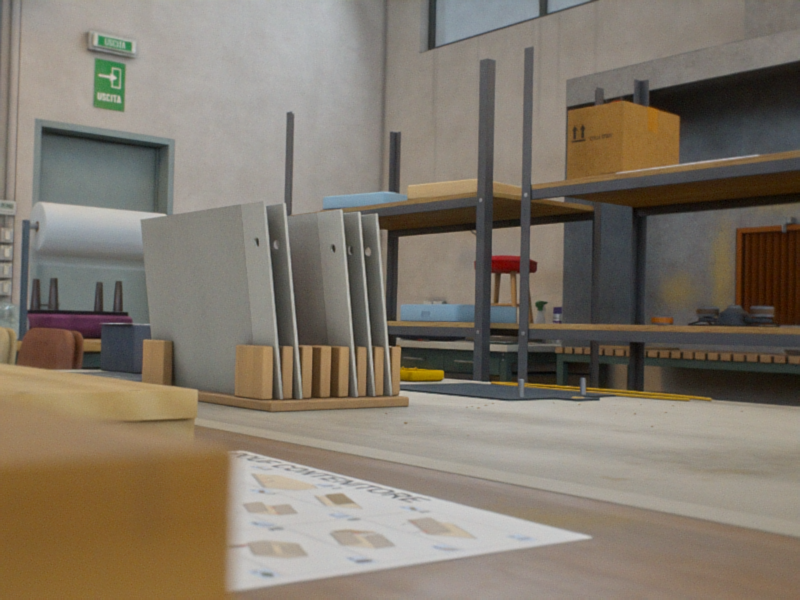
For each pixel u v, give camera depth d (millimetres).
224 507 83
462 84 6885
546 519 428
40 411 112
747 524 427
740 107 4963
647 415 979
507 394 1201
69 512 74
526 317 2889
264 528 393
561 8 6360
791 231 4702
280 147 6960
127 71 6245
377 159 7507
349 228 1009
